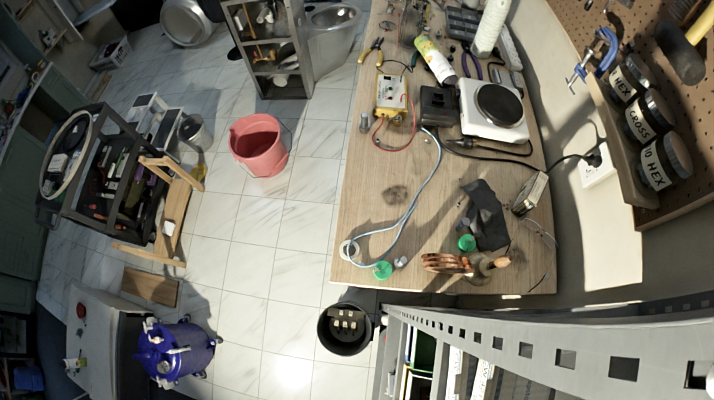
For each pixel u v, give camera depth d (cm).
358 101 78.9
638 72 26.3
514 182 70.4
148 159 128.7
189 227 160.0
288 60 174.6
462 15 94.4
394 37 89.6
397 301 146.6
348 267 63.3
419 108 78.1
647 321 5.6
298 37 138.5
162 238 144.3
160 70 213.8
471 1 90.8
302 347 138.1
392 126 75.8
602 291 44.3
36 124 145.2
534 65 78.1
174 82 205.4
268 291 148.0
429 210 67.8
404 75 77.1
